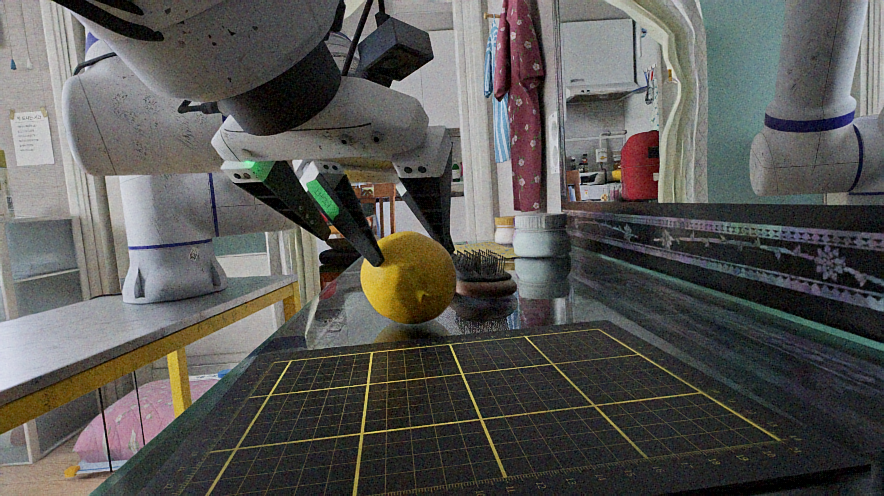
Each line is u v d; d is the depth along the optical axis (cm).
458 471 15.4
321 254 274.5
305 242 180.1
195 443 18.5
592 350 25.9
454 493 14.3
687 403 19.0
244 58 15.9
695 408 18.5
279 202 30.2
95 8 13.3
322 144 22.3
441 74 398.7
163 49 15.3
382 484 15.0
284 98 19.3
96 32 15.4
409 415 19.7
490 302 42.2
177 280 90.2
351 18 360.7
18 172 181.0
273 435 18.7
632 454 15.7
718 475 14.2
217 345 192.6
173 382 119.5
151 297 88.6
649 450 15.8
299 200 30.0
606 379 21.9
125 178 89.3
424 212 26.4
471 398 20.9
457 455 16.4
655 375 22.0
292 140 22.6
